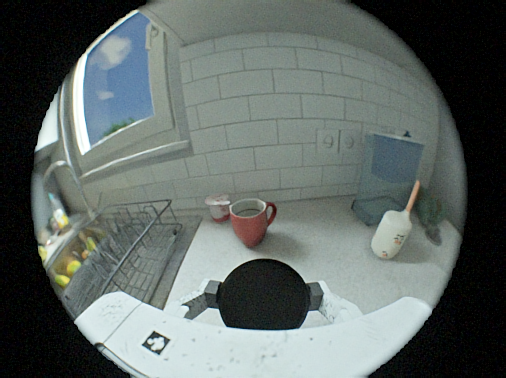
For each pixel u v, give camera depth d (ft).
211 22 0.540
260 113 1.134
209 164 1.368
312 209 1.331
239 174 1.416
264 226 0.917
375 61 0.712
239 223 0.863
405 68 0.576
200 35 0.683
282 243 0.997
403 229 0.500
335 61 0.825
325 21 0.464
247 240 0.919
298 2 0.314
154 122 1.333
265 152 1.305
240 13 0.475
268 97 1.063
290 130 1.198
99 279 0.646
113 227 1.323
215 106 1.104
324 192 1.495
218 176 1.429
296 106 1.089
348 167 1.340
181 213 1.534
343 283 0.612
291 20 0.543
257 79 0.985
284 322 0.215
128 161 1.288
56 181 1.411
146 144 1.511
